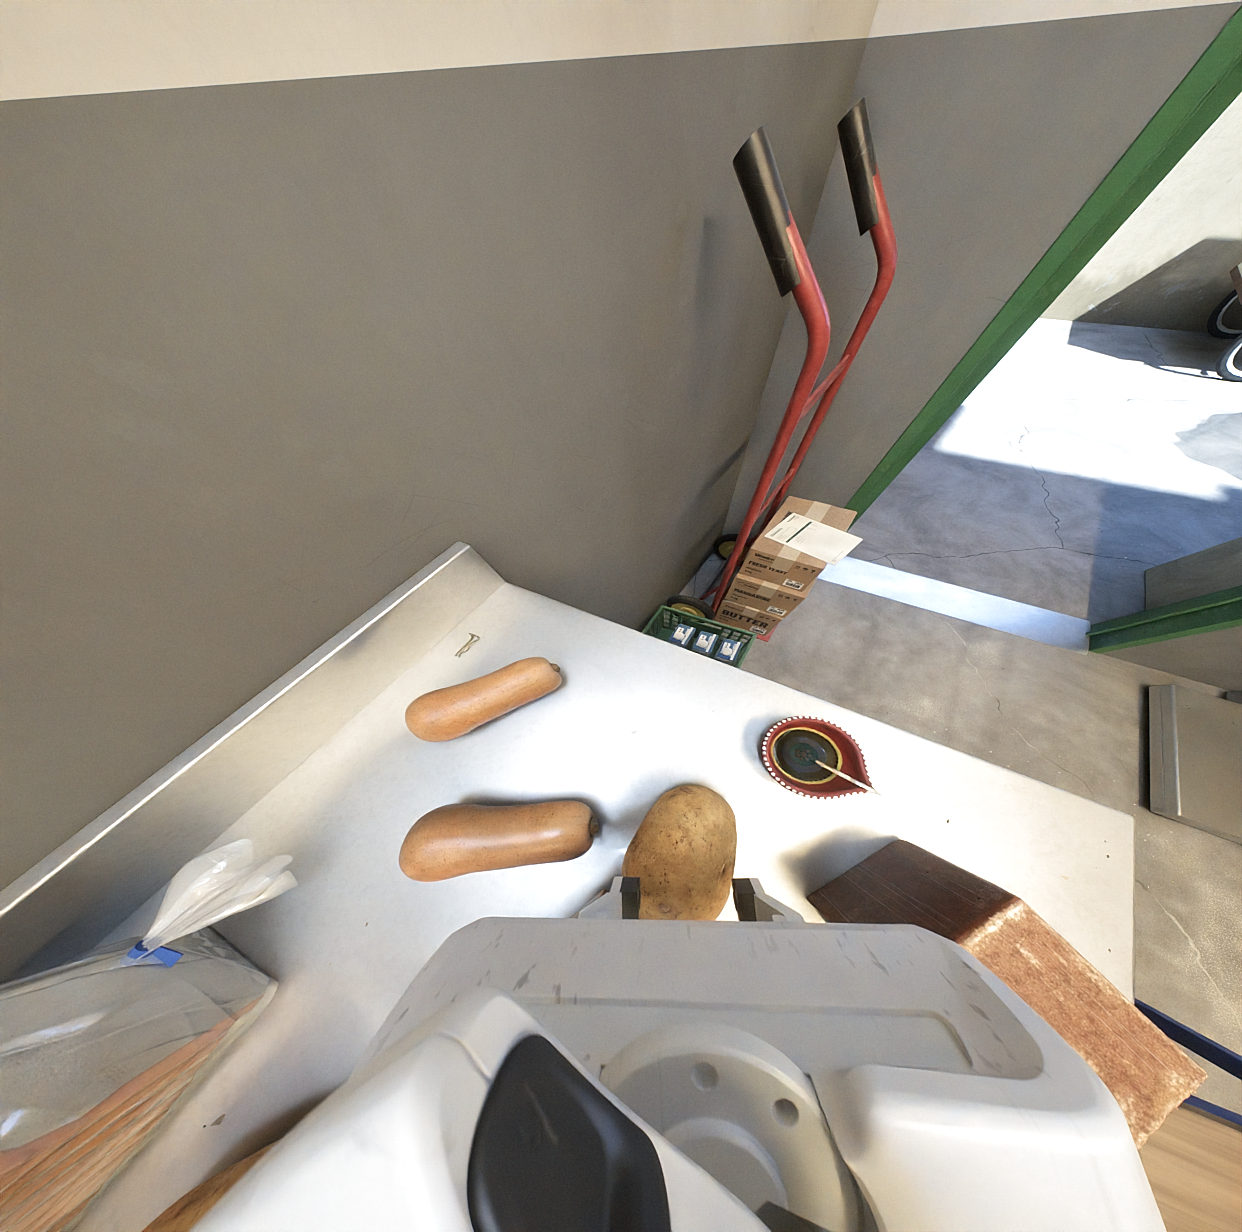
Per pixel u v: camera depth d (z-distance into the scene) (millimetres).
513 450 322
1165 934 810
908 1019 95
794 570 864
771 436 950
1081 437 1798
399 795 278
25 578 147
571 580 560
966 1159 64
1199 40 355
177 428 158
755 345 653
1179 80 375
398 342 208
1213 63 360
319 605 254
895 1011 97
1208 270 2114
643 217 300
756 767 276
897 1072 74
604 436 424
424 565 310
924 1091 70
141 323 137
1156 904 838
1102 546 1418
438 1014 51
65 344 127
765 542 864
